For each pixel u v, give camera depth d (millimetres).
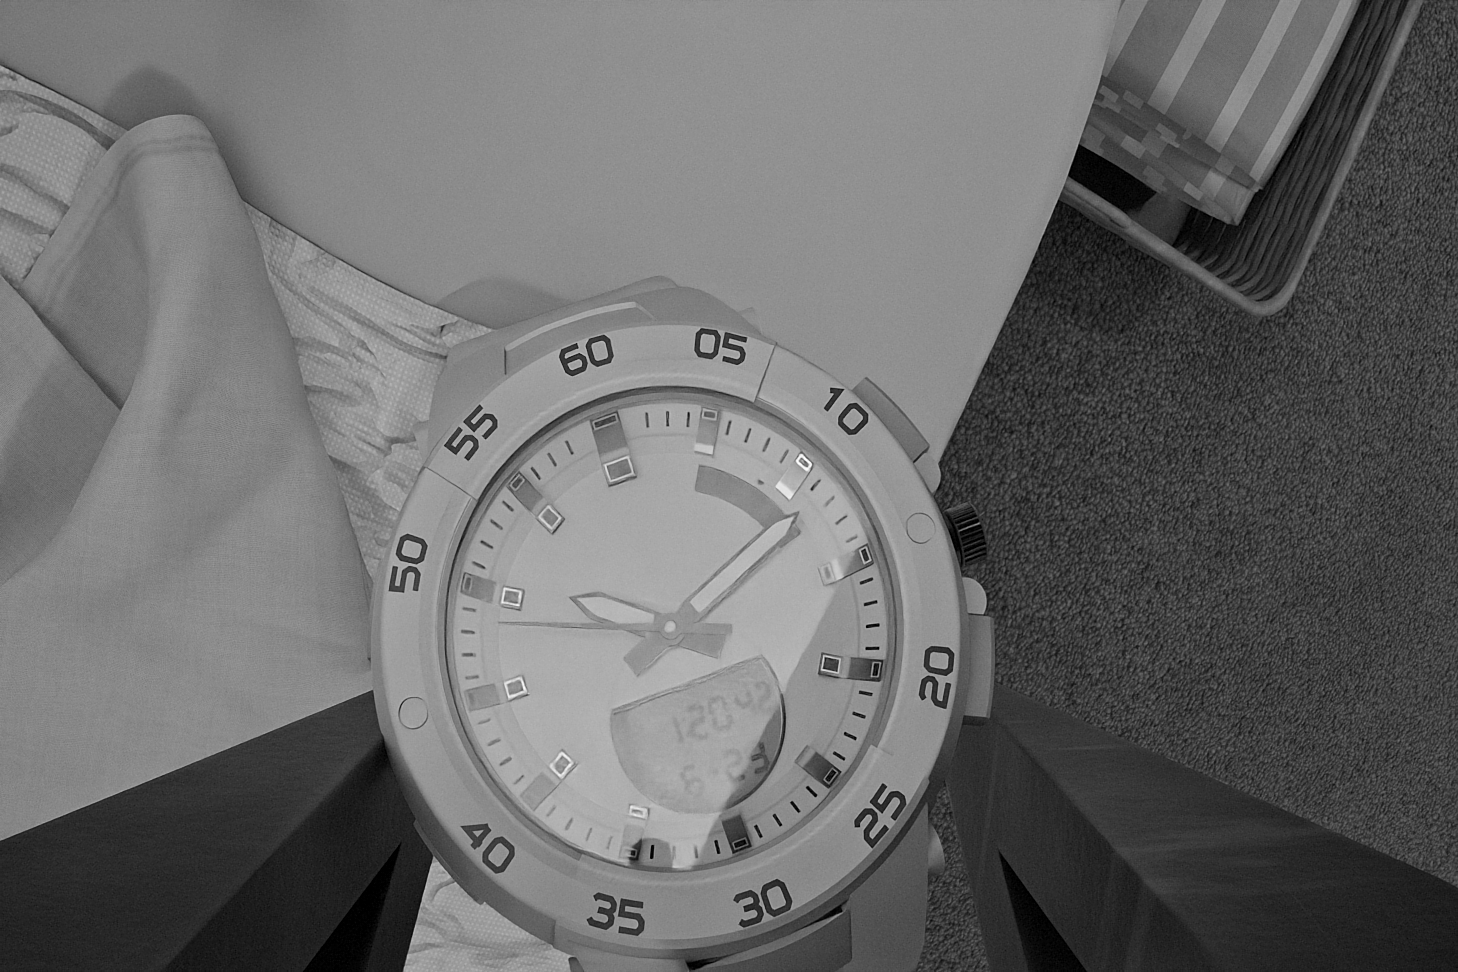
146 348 319
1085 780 113
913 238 395
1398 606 1633
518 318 373
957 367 409
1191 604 1548
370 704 130
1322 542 1577
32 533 350
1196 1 1179
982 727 133
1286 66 1213
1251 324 1481
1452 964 81
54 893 89
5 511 345
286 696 348
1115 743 121
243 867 95
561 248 371
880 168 388
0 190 329
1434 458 1594
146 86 334
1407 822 1728
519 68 357
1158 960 93
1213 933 87
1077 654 1523
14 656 330
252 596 342
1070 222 1396
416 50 349
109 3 327
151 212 322
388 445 370
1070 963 121
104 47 329
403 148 354
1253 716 1611
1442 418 1583
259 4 336
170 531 328
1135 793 110
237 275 329
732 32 368
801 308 392
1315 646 1612
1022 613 1492
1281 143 1248
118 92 333
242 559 341
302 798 108
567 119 363
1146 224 1413
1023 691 1516
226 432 332
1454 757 1723
